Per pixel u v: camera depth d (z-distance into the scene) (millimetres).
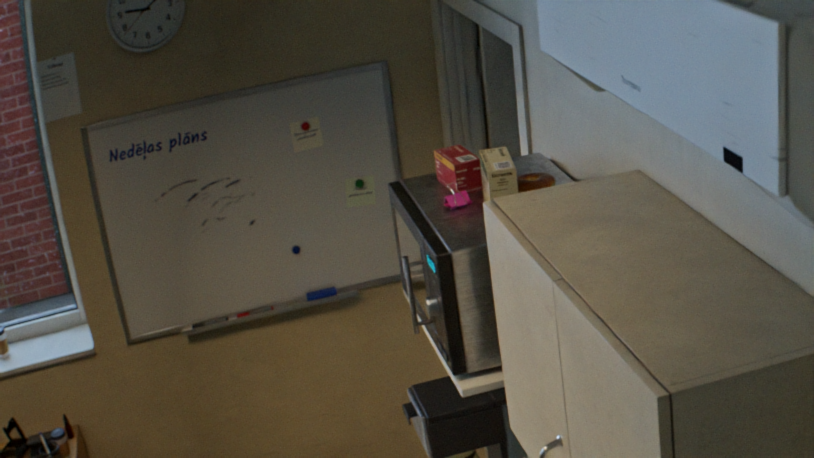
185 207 3455
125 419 3599
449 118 3654
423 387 2776
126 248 3393
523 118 2831
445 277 2199
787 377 1522
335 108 3599
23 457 3277
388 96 3671
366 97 3639
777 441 1557
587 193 2093
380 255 3872
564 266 1797
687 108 1429
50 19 2989
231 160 3482
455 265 2199
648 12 1476
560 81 2542
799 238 1687
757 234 1810
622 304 1671
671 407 1452
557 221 1971
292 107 3524
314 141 3604
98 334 3446
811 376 1542
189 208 3464
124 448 3631
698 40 1358
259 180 3556
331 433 4033
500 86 3630
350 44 3554
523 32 2728
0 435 3348
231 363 3741
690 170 1992
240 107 3433
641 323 1615
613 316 1636
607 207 2026
